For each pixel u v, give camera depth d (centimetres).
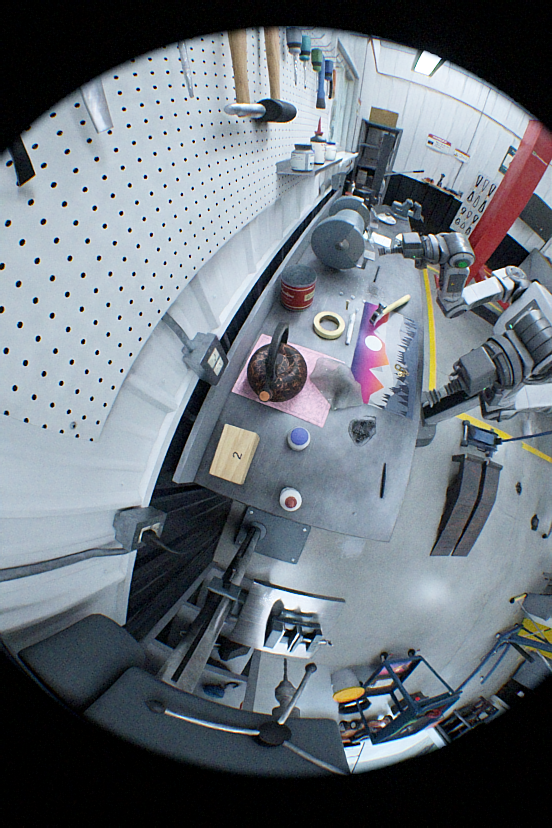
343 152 79.4
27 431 11.6
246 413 63.5
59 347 12.4
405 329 74.8
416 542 124.4
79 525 19.8
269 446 60.5
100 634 10.3
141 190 11.7
